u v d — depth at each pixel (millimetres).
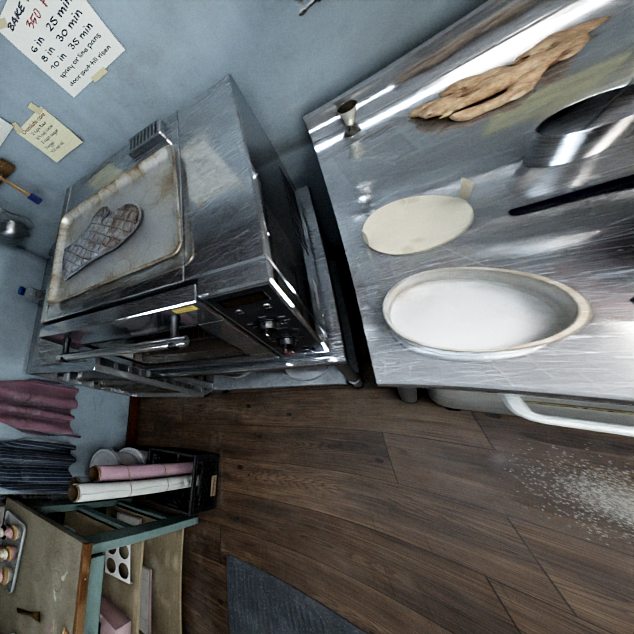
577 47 534
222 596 1298
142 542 1214
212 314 586
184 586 1432
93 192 958
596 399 426
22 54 738
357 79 693
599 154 491
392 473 1039
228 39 649
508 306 478
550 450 887
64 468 1628
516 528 886
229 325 632
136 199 766
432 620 933
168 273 605
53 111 905
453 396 714
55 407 1673
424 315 532
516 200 515
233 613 1247
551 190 500
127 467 1273
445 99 604
